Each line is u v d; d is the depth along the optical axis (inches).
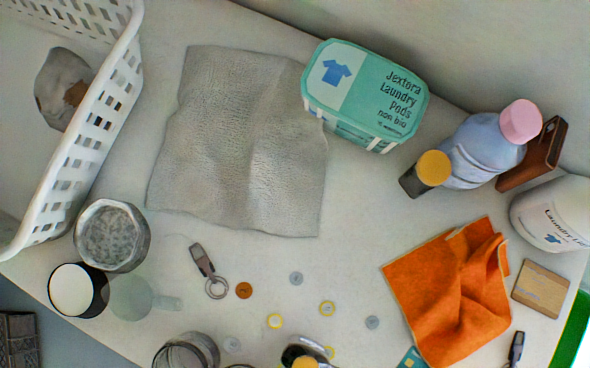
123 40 21.32
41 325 58.81
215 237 27.66
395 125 25.24
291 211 27.90
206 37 30.05
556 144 22.63
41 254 27.02
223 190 27.99
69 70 26.18
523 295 27.40
